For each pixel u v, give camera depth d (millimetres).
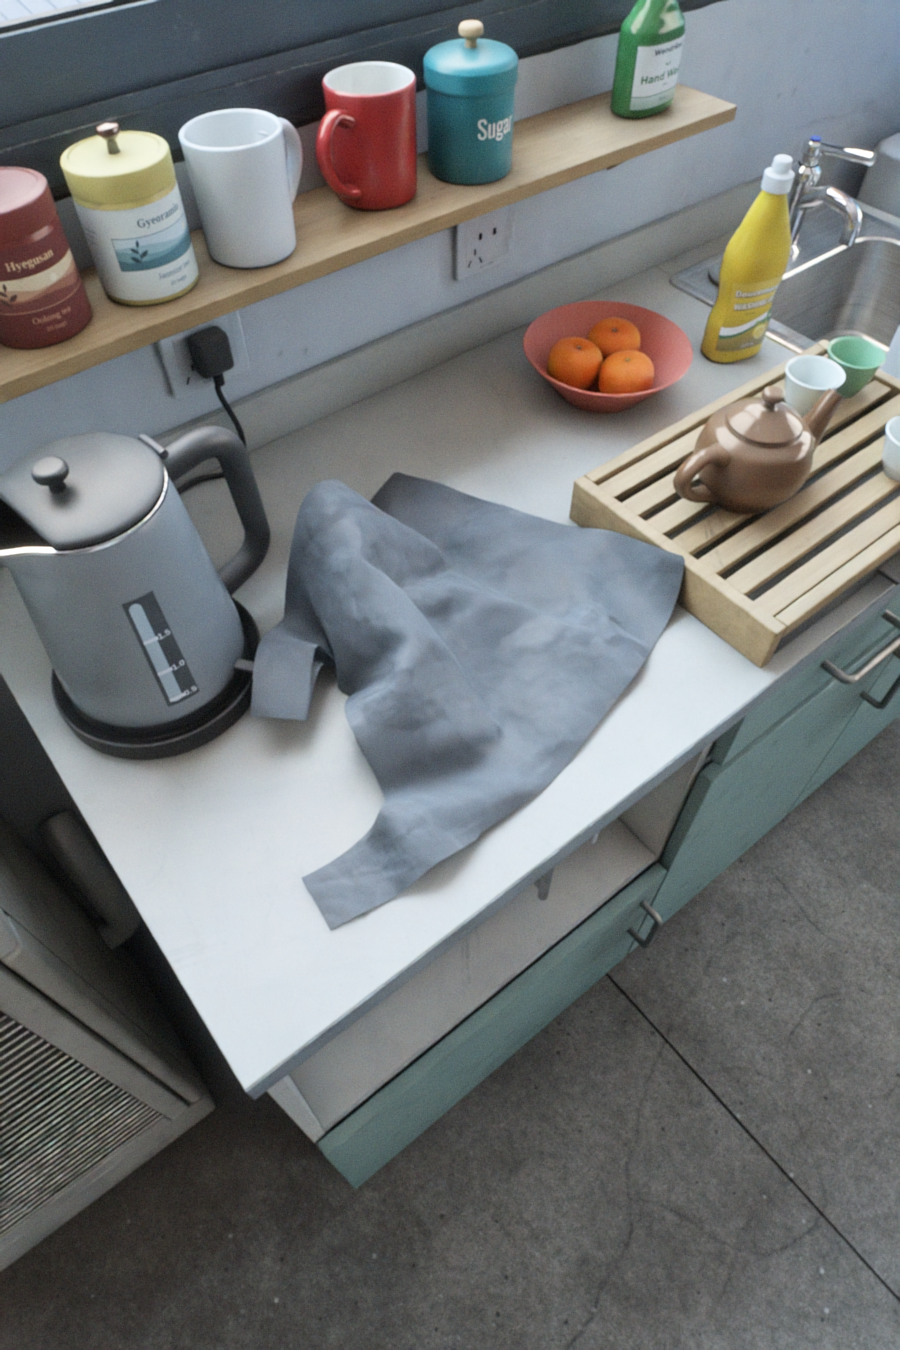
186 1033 1378
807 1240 1197
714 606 756
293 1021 575
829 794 1630
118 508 560
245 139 690
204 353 801
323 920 618
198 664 665
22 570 565
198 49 673
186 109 686
